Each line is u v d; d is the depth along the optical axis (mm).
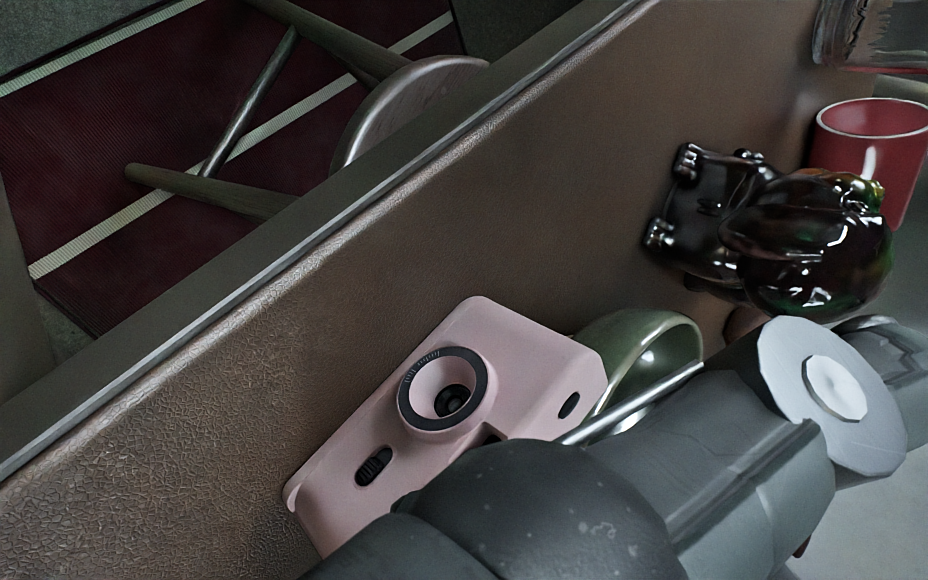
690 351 276
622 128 249
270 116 819
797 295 248
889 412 59
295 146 863
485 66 502
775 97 369
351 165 188
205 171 629
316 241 160
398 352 197
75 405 132
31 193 652
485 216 204
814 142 440
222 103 766
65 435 131
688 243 287
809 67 396
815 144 438
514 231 220
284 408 169
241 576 181
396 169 174
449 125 187
